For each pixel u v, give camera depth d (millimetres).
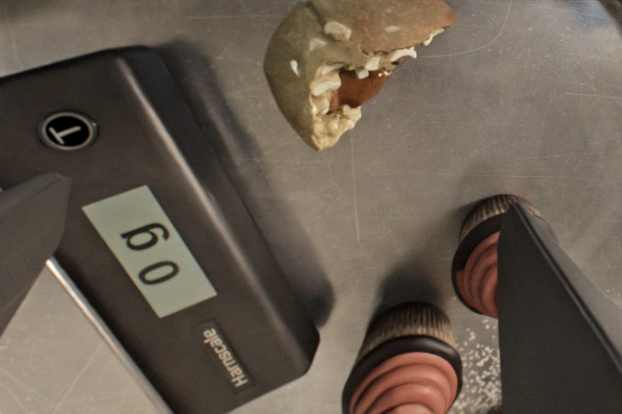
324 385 227
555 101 237
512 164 236
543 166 243
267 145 196
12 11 160
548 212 250
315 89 176
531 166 240
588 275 268
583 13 232
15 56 163
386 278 226
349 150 208
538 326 68
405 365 195
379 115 209
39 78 144
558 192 249
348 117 193
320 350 223
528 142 237
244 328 181
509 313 77
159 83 165
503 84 226
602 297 64
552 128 240
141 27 173
